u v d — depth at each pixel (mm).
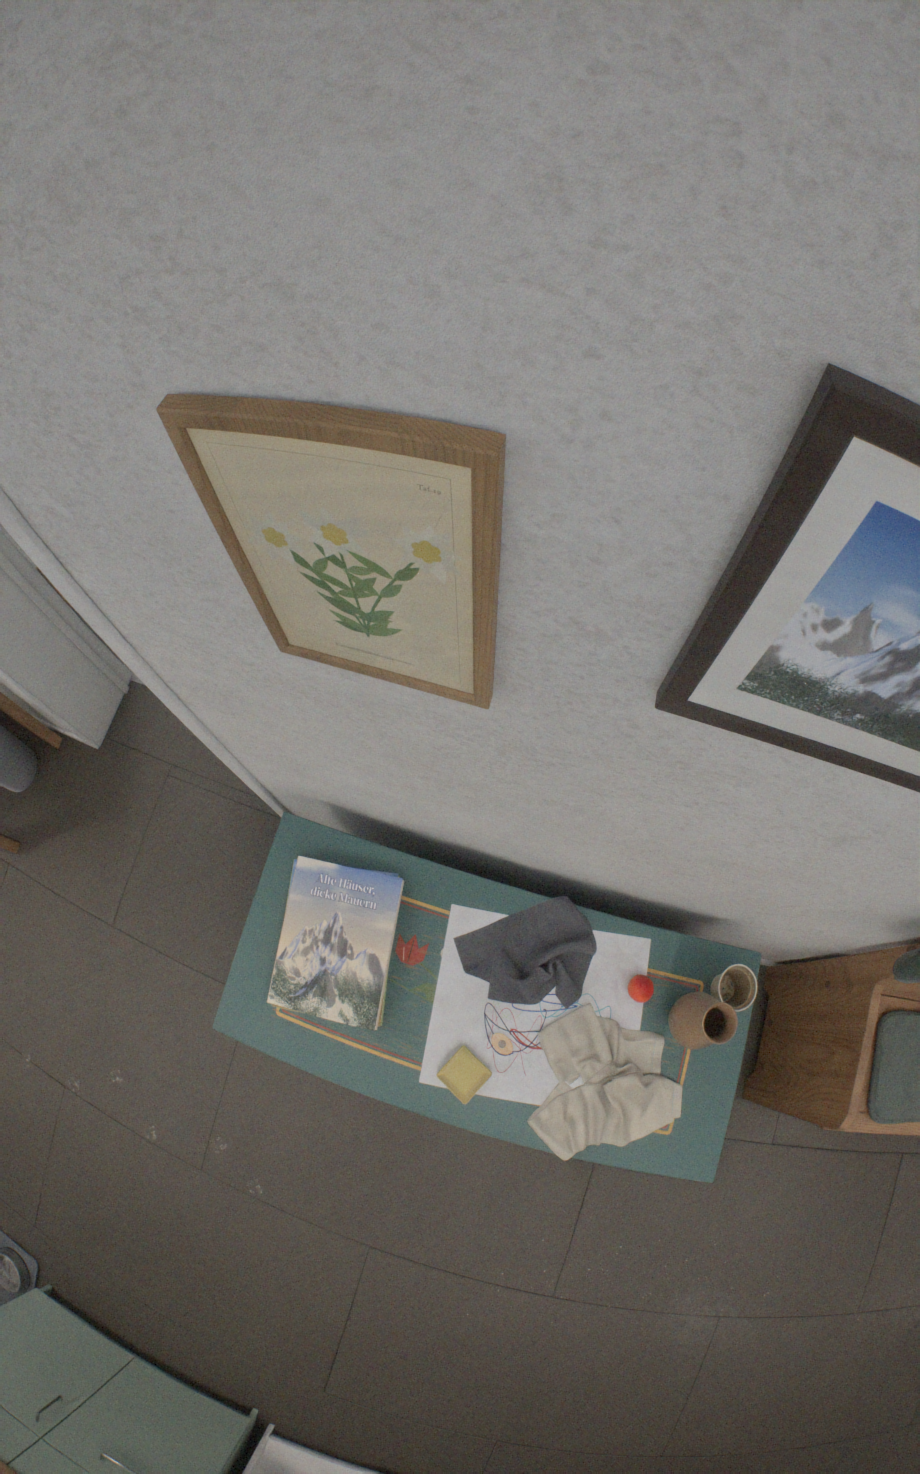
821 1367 1131
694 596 410
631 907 1478
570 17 128
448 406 330
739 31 112
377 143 194
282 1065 1643
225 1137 1548
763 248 189
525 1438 1131
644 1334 1277
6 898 1819
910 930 986
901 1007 1230
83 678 1872
